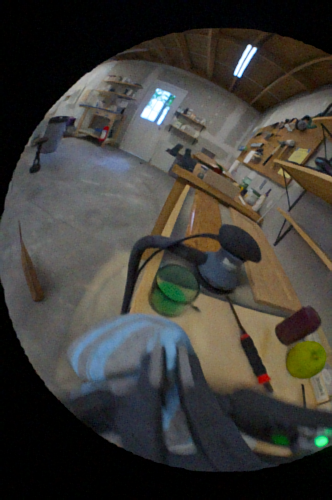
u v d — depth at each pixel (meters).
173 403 0.139
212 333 0.291
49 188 1.072
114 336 0.120
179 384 0.056
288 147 1.238
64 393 0.271
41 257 0.700
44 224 0.847
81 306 0.750
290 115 1.564
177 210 0.596
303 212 0.836
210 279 0.354
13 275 0.400
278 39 0.460
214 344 0.275
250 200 1.281
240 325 0.326
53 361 0.380
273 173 1.293
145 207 2.008
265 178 1.451
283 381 0.278
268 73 1.497
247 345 0.289
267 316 0.430
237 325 0.329
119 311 0.909
